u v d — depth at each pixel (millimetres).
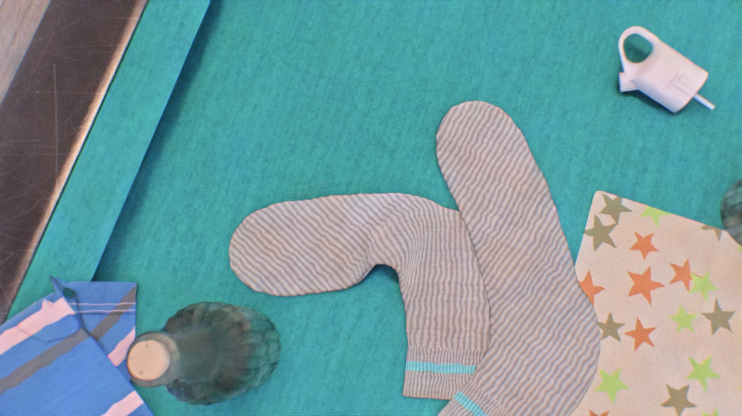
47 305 416
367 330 468
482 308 467
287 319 470
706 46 515
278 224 477
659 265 478
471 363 460
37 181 449
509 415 452
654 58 474
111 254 479
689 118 502
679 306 472
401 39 515
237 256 475
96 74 466
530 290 467
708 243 481
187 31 473
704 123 501
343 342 467
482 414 449
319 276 472
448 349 460
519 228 478
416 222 464
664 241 482
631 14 520
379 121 501
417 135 499
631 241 482
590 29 517
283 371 462
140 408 444
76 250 439
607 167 494
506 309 463
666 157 496
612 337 467
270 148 496
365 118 501
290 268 471
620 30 517
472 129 495
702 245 481
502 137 493
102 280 475
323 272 472
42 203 446
